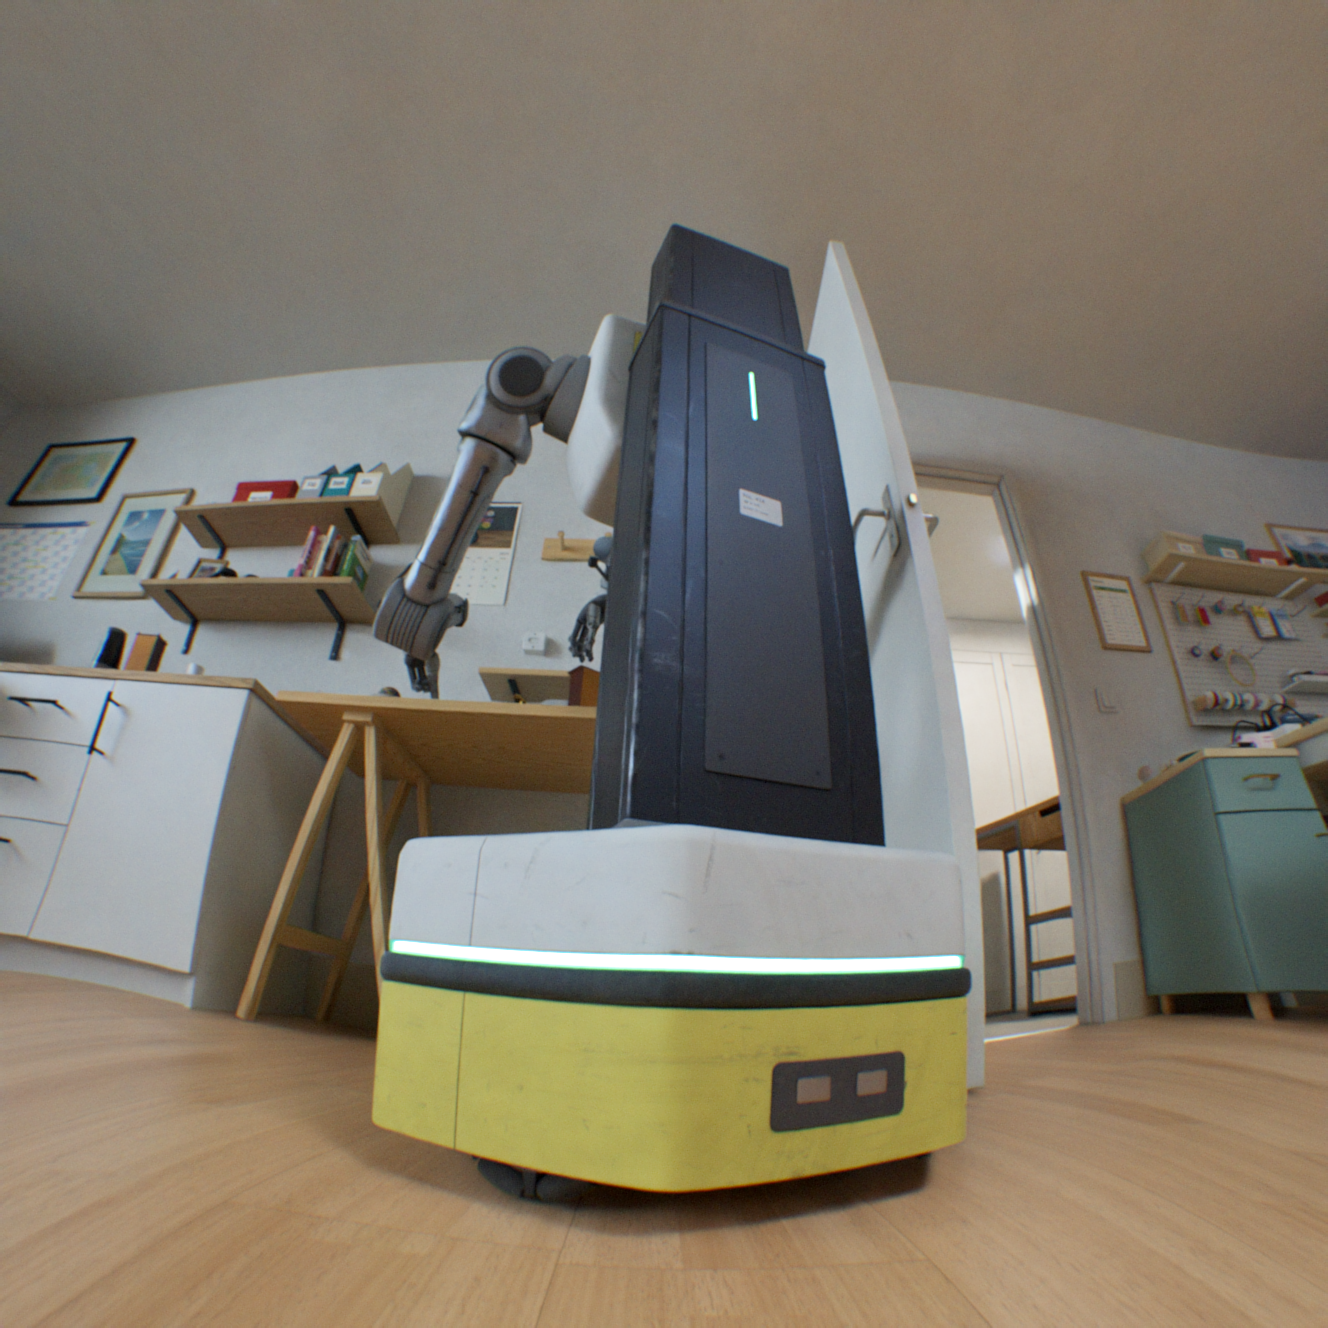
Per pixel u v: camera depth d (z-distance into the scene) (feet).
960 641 13.951
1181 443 8.754
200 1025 2.903
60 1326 0.647
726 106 5.587
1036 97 5.175
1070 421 8.727
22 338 7.847
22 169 6.049
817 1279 0.809
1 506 7.854
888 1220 1.040
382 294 7.771
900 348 8.321
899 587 3.967
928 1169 1.370
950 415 8.565
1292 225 5.972
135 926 3.675
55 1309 0.671
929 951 1.379
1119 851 5.826
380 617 3.120
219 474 7.984
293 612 6.727
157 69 5.268
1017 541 7.717
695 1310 0.723
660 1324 0.687
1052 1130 1.584
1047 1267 0.815
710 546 2.013
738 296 2.834
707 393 2.327
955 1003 1.342
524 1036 1.225
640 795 1.614
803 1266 0.857
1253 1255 0.886
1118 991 5.134
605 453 2.779
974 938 2.783
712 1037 1.138
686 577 1.940
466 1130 1.170
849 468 5.137
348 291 7.673
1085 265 6.629
